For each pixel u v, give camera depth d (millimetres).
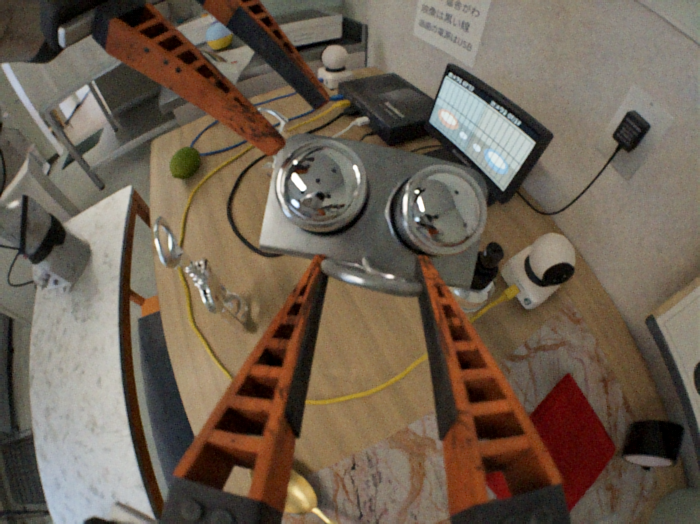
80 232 536
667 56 114
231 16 97
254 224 408
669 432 153
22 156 252
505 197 331
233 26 101
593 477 209
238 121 98
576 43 220
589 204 336
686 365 143
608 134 250
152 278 1247
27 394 841
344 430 278
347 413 287
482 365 66
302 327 78
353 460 260
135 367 1025
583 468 222
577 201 356
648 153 204
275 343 73
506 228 405
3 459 539
